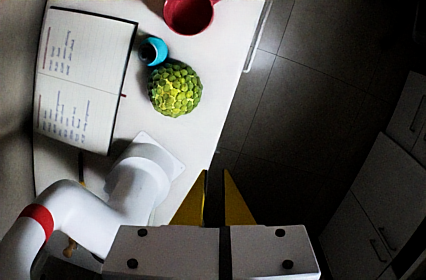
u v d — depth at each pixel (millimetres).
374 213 1261
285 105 1466
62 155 622
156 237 155
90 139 584
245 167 1637
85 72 522
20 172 597
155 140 594
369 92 1400
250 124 1522
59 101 550
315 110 1468
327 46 1313
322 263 1999
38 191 678
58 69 520
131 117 574
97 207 369
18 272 211
